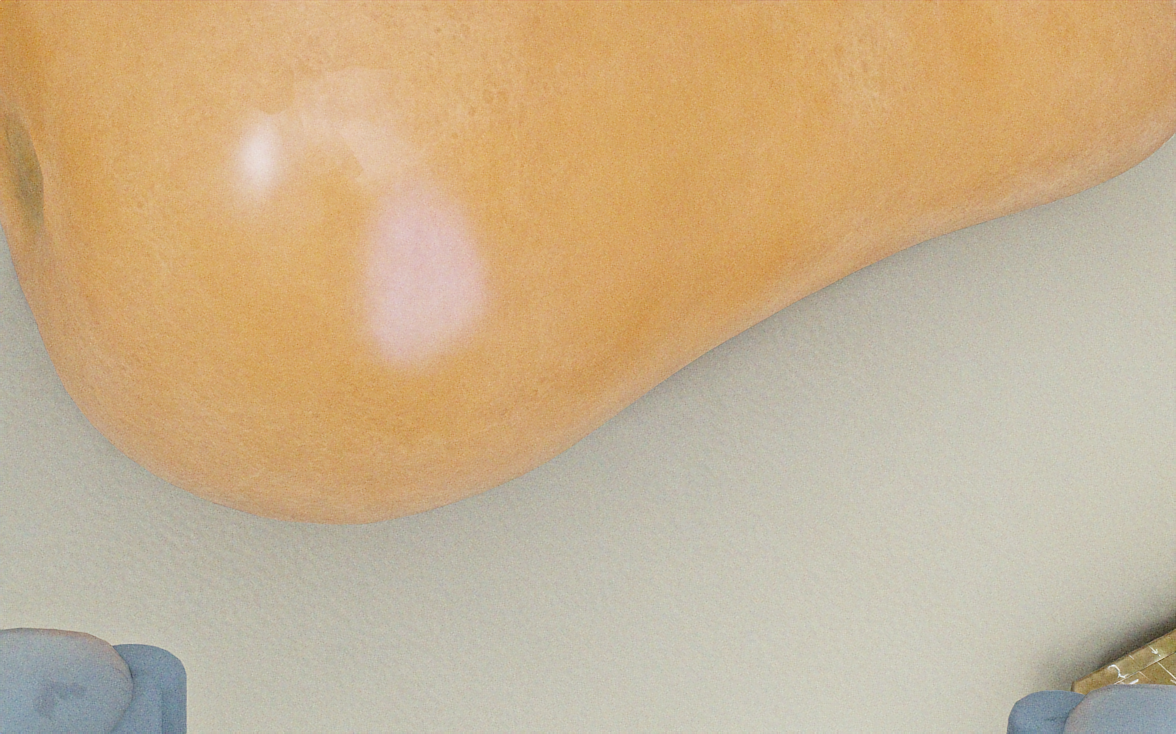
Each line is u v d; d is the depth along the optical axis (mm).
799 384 273
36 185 222
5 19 217
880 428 274
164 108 203
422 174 202
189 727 258
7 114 223
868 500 272
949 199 246
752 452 271
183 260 205
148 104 204
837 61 230
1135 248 281
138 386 215
